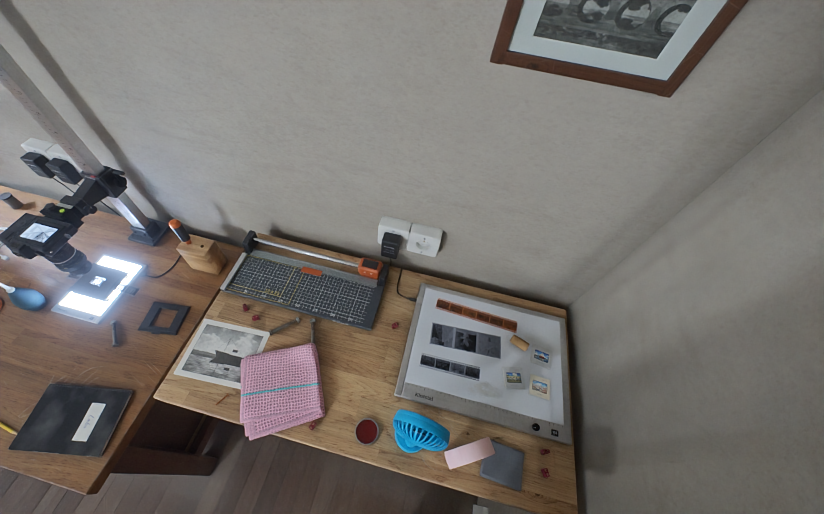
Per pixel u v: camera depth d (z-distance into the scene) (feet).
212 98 2.346
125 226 3.816
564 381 2.735
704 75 1.545
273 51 1.961
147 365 2.979
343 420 2.495
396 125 2.158
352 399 2.583
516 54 1.604
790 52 1.409
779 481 1.283
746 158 1.767
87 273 3.329
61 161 3.187
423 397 2.581
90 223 3.804
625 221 2.324
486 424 2.553
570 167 2.094
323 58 1.921
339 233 3.294
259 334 2.819
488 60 1.718
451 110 1.984
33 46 2.365
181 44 2.070
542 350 2.865
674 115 1.711
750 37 1.402
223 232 3.850
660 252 2.233
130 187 3.560
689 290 1.922
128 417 2.738
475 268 3.206
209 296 3.402
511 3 1.449
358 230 3.177
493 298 3.192
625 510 1.988
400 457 2.387
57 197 4.172
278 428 2.402
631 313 2.371
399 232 2.852
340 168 2.585
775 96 1.543
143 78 2.353
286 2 1.732
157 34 2.056
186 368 2.620
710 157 1.835
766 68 1.470
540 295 3.303
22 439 2.570
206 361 2.662
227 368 2.643
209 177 3.083
